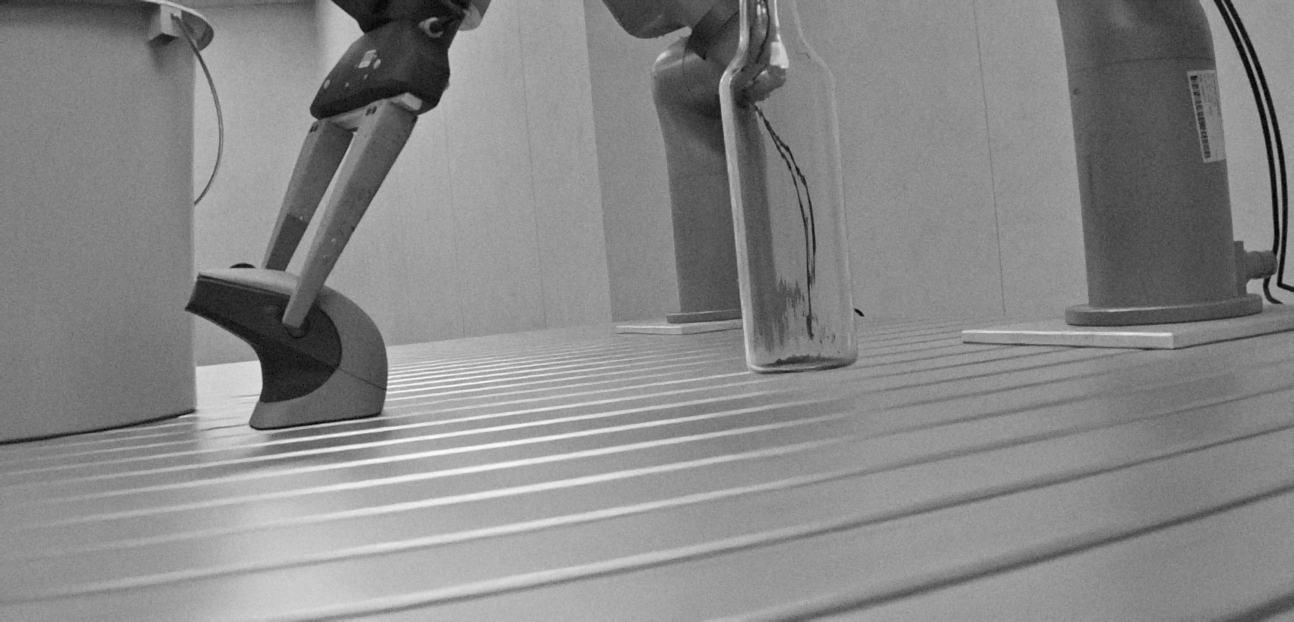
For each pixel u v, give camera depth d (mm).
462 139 4711
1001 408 430
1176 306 636
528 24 3793
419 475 401
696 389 619
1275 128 642
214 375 1220
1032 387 484
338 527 315
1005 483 292
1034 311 2591
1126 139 654
